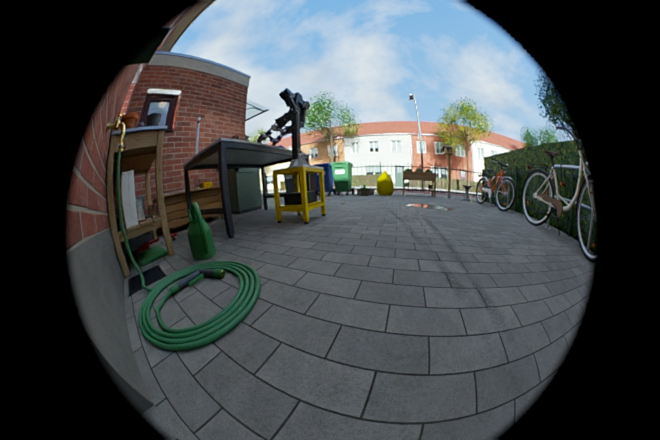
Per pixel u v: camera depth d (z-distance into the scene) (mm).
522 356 89
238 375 192
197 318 314
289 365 234
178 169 1443
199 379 150
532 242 547
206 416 78
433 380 165
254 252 784
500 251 556
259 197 2505
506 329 185
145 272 474
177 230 1469
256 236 1057
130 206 448
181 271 523
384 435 89
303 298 443
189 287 447
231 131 2129
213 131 1810
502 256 507
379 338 291
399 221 1264
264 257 724
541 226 827
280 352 263
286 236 1025
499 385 75
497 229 895
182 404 73
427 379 171
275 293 464
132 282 360
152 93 603
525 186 1034
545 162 703
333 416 135
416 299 394
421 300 386
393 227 1103
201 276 498
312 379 207
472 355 178
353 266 615
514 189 1393
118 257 335
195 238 646
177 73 748
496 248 597
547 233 609
